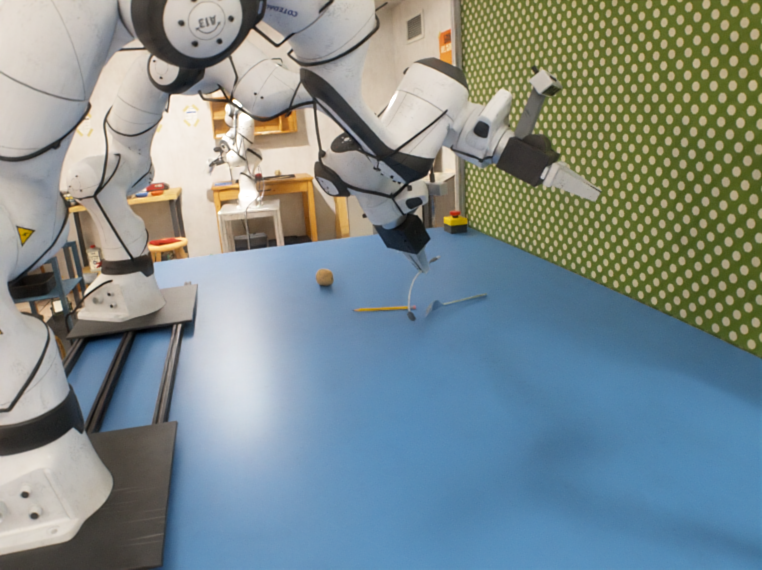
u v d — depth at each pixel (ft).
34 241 1.649
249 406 2.753
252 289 4.713
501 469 2.144
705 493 1.855
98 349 3.559
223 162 12.380
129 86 3.344
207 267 5.544
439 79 2.245
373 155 2.286
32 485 1.653
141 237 3.901
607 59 3.769
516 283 4.463
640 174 3.662
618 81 3.703
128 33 1.433
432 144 2.343
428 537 1.804
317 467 2.232
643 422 2.371
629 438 2.264
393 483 2.106
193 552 1.758
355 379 2.992
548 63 4.512
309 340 3.556
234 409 2.728
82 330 3.696
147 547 1.668
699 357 2.937
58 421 1.722
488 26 5.409
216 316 4.093
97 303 3.892
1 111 1.263
